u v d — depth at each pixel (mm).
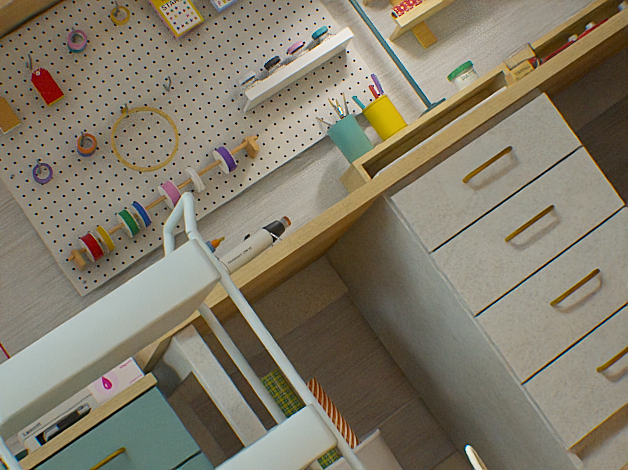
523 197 3152
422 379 3574
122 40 3718
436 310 3234
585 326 3116
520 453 3297
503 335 3079
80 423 3105
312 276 3647
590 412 3077
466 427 3504
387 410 3677
